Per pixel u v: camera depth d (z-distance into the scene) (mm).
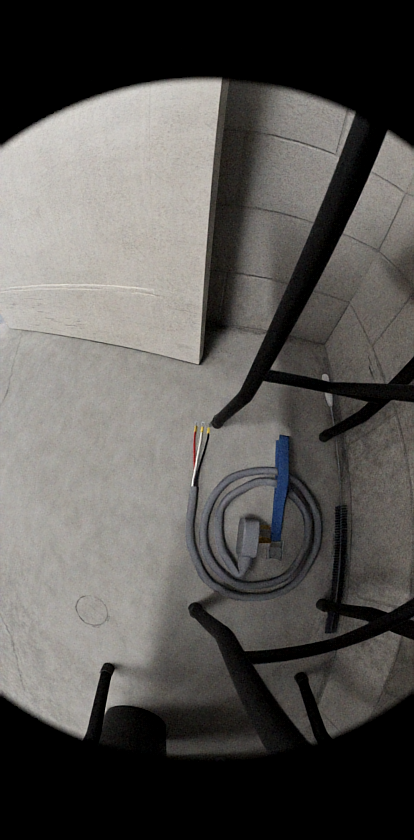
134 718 156
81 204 254
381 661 157
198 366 632
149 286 431
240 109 127
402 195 193
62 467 472
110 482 469
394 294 345
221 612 355
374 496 393
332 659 276
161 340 569
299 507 457
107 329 579
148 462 498
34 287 467
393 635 177
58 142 111
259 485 478
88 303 498
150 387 589
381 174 174
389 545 303
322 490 490
